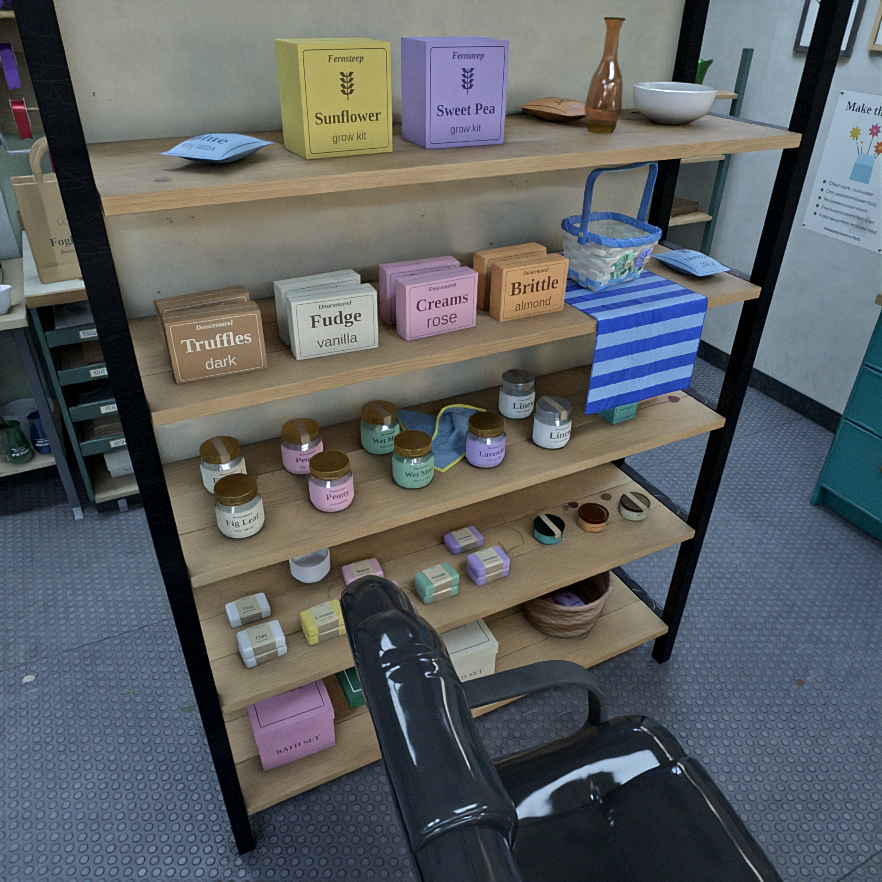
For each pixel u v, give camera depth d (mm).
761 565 2502
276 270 1372
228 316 1061
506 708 1990
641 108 1359
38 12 732
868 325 2994
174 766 1822
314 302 1117
